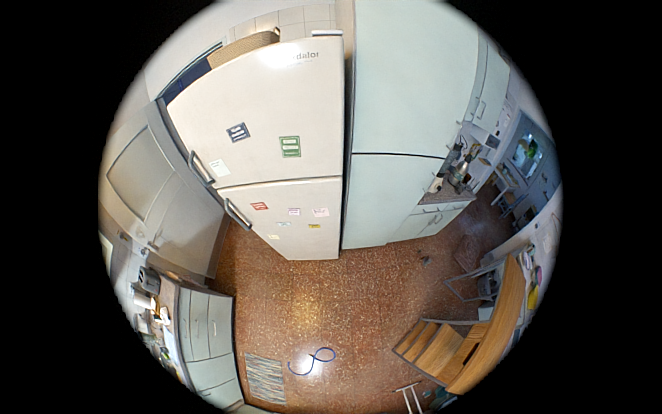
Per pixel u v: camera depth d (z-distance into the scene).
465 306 0.862
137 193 0.347
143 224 0.404
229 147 0.345
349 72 0.327
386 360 0.714
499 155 0.851
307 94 0.259
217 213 1.533
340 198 0.587
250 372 0.549
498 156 0.874
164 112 0.467
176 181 0.840
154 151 0.494
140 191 0.384
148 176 0.469
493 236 1.328
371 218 0.924
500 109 0.293
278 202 0.586
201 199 1.238
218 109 0.240
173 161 0.767
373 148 0.492
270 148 0.373
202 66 0.690
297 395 0.420
